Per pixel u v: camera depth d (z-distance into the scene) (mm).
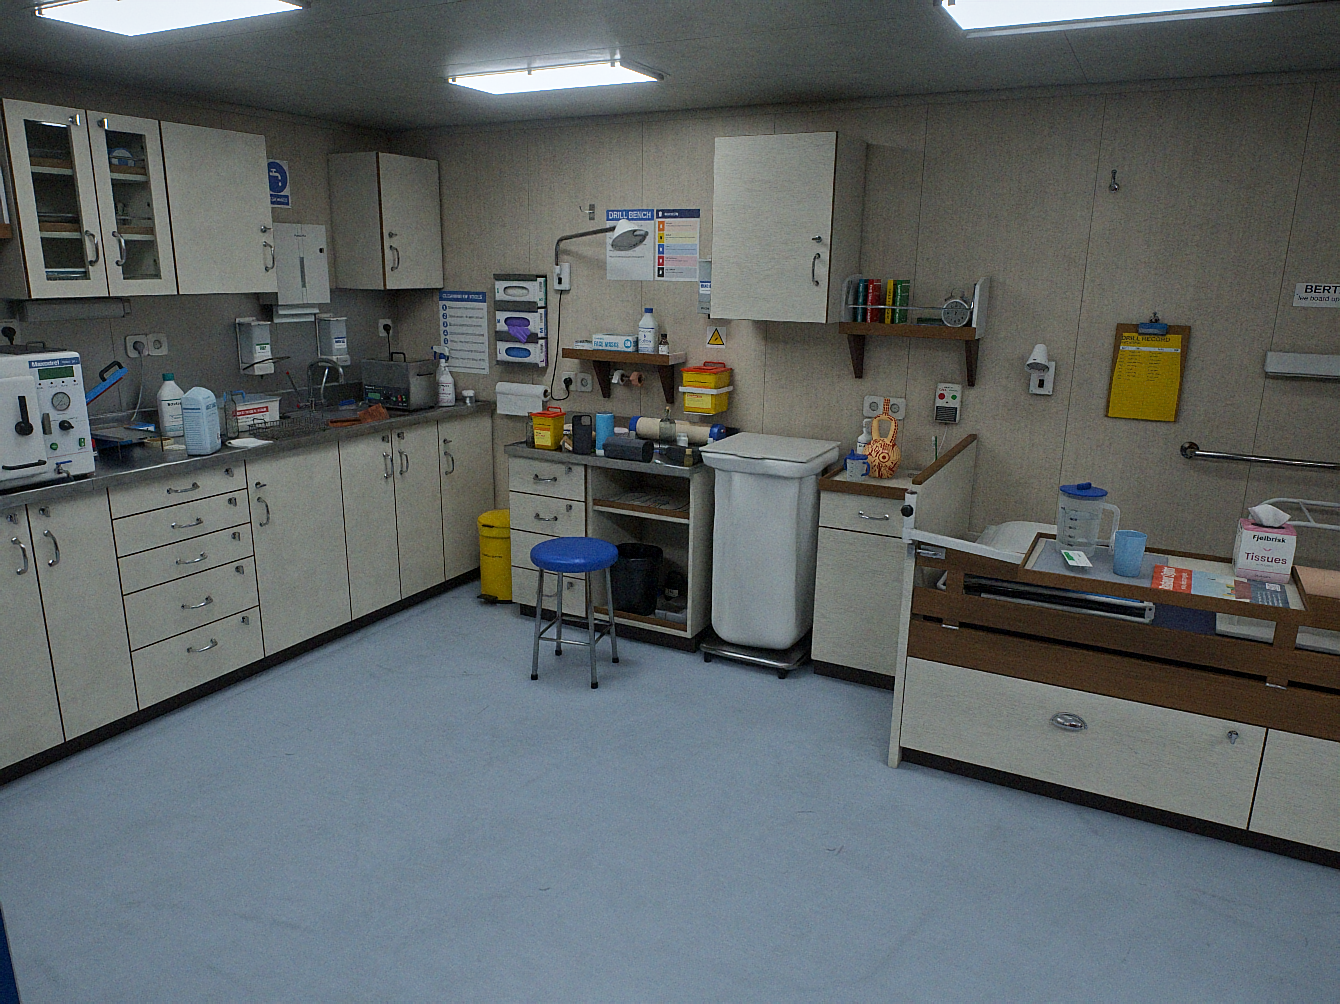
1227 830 2685
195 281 3468
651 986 2126
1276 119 2966
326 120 4275
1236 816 2609
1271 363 3044
